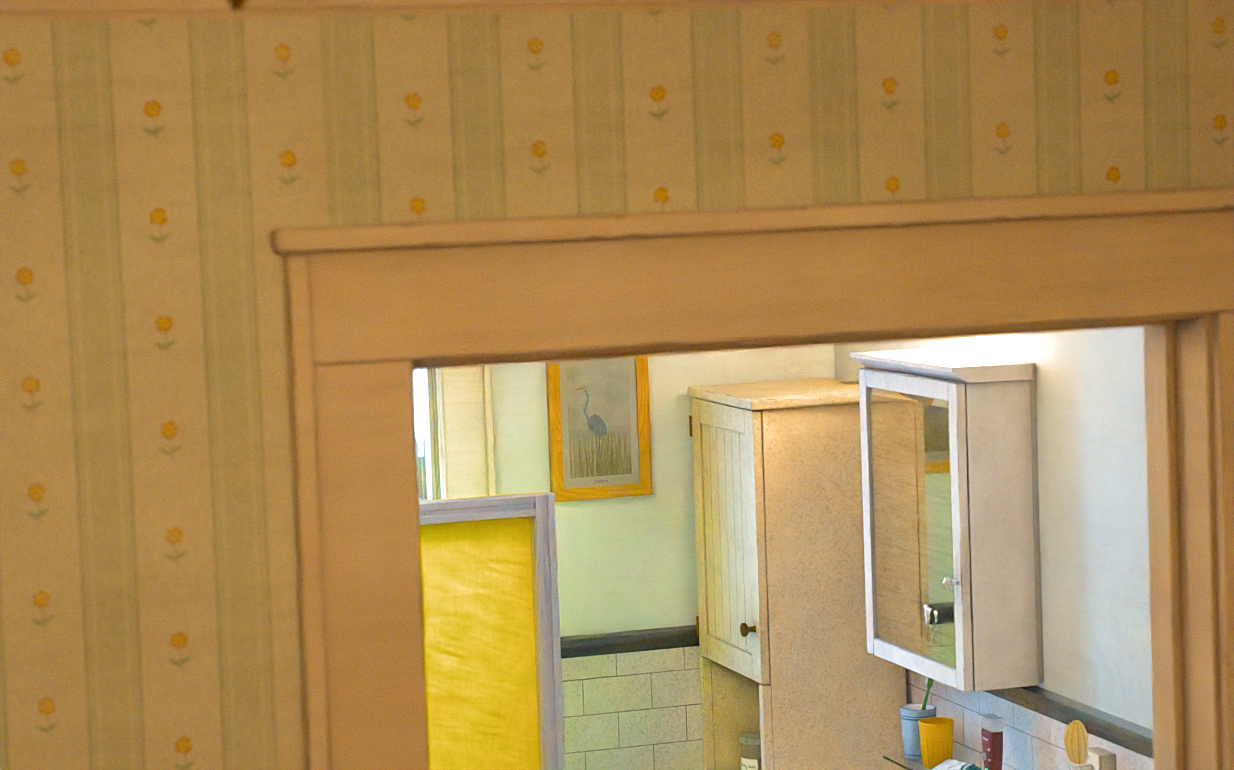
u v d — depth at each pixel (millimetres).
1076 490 5050
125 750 2807
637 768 6024
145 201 2777
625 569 5999
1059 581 5137
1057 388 5098
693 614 6053
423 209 2863
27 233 2745
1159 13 3103
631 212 2932
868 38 3000
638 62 2923
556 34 2894
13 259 2743
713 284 2944
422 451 5854
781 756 5694
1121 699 4936
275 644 2846
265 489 2832
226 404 2815
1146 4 3097
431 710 5436
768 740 5683
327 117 2827
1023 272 3053
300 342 2808
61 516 2773
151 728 2814
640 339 2924
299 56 2815
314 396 2818
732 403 5713
